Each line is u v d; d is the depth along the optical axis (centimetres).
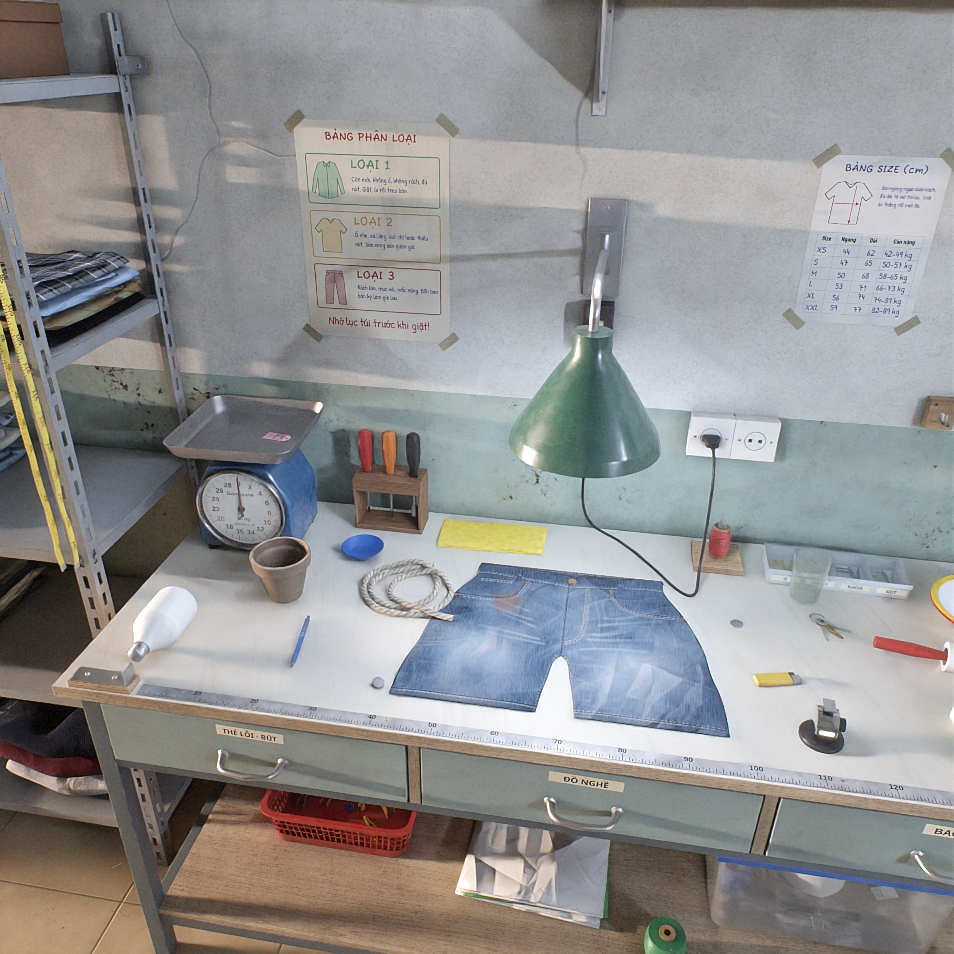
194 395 184.5
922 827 123.0
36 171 165.8
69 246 172.4
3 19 129.4
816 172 142.3
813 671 142.0
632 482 176.5
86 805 194.3
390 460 174.4
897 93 134.8
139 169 160.4
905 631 152.0
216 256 168.0
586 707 133.1
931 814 117.8
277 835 184.8
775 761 124.1
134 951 177.6
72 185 166.0
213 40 148.5
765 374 160.6
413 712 132.2
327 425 182.5
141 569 211.9
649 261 154.1
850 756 125.2
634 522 181.1
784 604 158.9
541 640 147.8
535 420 113.8
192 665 141.4
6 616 196.2
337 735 135.1
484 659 143.0
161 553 208.2
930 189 140.6
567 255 156.1
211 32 147.9
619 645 146.8
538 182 150.7
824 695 136.8
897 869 127.9
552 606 156.7
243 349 177.0
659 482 175.5
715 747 126.4
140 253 170.5
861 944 164.1
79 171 164.3
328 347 173.4
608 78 140.8
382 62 145.6
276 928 165.5
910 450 162.9
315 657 143.6
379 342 171.0
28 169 165.9
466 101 146.3
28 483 177.2
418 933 165.0
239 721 132.9
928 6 128.6
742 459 169.8
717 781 121.7
